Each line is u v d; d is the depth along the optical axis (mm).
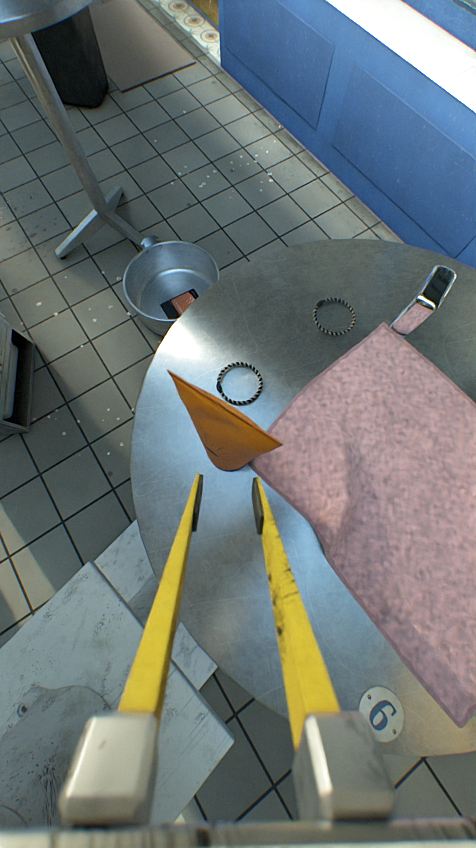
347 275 388
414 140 1056
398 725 254
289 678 69
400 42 940
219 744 392
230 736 395
